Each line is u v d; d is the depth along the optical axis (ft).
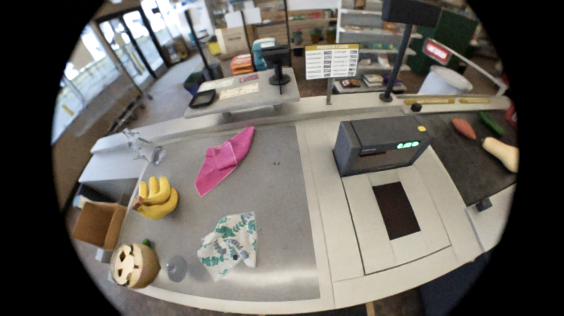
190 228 1.411
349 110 2.153
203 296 1.010
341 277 1.051
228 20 5.833
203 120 2.318
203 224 1.433
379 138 1.276
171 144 2.232
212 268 1.163
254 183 1.682
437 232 1.100
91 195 2.195
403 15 1.228
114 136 2.493
